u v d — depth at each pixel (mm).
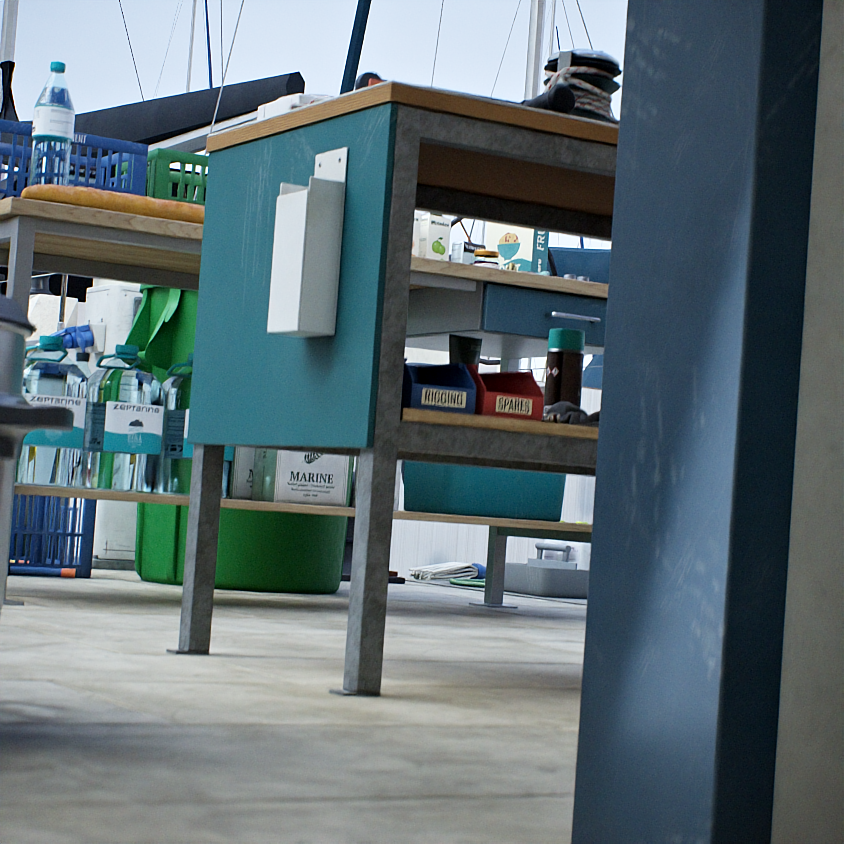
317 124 2882
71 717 2207
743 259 1235
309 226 2758
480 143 2776
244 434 3007
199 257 4621
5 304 1959
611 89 3156
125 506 6098
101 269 4858
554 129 2832
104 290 6141
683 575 1260
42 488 4157
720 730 1219
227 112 11785
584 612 5491
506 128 2799
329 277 2774
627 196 1346
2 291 13186
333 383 2772
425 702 2655
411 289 4982
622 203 1351
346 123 2803
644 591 1294
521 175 3210
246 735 2157
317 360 2819
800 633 1257
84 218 4153
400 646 3667
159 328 5341
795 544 1255
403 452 3360
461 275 4638
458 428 2757
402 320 2705
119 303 6093
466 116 2760
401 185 2705
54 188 4139
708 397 1253
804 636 1259
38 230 4128
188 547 3179
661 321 1302
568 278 4845
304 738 2167
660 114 1322
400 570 9101
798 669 1256
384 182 2693
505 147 2798
